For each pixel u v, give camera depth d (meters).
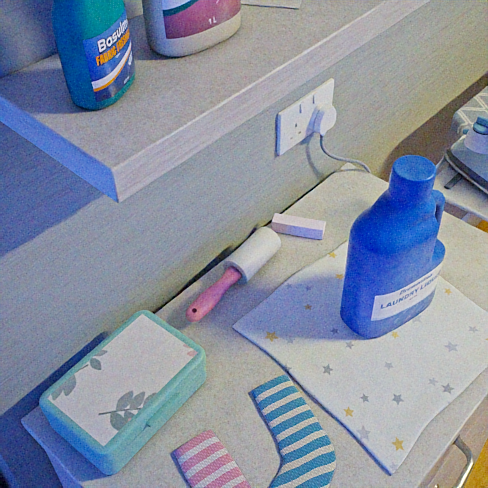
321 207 1.229
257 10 0.759
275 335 1.020
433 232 0.900
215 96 0.637
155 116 0.615
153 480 0.866
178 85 0.652
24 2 0.649
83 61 0.582
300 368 0.976
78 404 0.870
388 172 1.568
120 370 0.906
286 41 0.709
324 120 1.145
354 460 0.880
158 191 0.945
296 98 1.101
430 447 0.893
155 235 0.991
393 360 0.986
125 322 0.965
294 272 1.116
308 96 1.112
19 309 0.851
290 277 1.102
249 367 0.983
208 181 1.026
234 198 1.108
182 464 0.872
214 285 1.051
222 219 1.112
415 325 1.031
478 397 0.945
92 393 0.881
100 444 0.831
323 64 0.732
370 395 0.945
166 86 0.651
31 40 0.674
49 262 0.849
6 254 0.788
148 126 0.604
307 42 0.707
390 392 0.948
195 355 0.921
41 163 0.760
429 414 0.922
